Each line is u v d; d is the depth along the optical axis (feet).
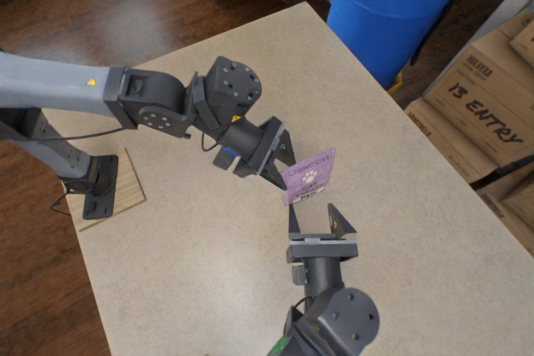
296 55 3.040
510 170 4.603
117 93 1.052
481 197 4.117
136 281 2.147
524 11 3.444
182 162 2.538
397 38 4.032
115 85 1.062
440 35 6.503
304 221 2.333
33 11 6.751
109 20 6.644
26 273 4.449
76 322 4.186
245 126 1.302
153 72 1.115
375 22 3.868
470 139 3.871
